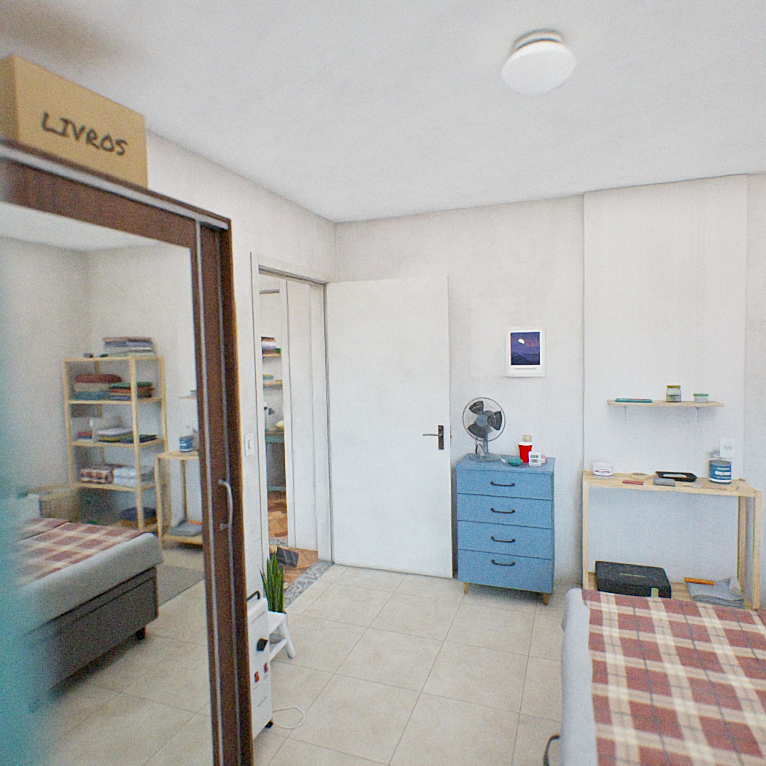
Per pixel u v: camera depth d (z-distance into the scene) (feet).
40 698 0.576
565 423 11.344
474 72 5.944
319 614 10.408
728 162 9.140
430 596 11.054
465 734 7.097
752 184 9.891
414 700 7.805
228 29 5.048
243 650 6.228
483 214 11.656
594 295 10.793
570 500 11.413
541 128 7.524
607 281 10.691
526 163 8.957
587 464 11.057
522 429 11.669
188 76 5.889
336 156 8.431
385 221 12.459
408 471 12.006
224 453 6.051
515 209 11.411
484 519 10.716
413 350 11.776
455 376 12.118
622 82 6.250
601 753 4.274
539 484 10.289
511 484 10.414
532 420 11.581
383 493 12.246
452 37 5.263
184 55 5.472
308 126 7.277
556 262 11.191
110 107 5.096
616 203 10.539
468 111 6.926
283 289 13.494
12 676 0.534
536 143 8.079
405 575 12.103
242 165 8.740
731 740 4.389
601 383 10.857
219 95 6.341
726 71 6.050
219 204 8.708
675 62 5.830
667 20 5.065
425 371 11.716
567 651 5.749
